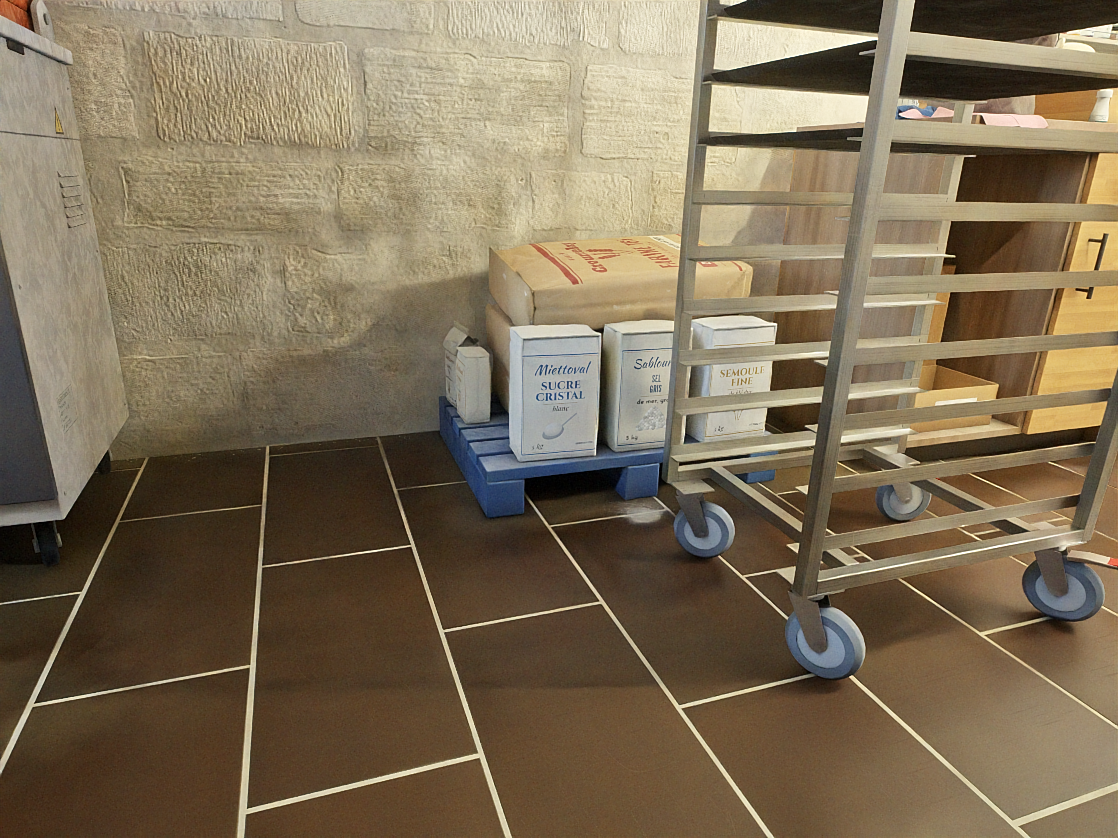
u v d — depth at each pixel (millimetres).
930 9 1092
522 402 1607
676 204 2211
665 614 1308
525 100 1968
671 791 934
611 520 1655
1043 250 1934
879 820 900
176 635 1214
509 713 1060
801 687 1131
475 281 2088
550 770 962
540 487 1816
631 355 1655
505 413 2005
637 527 1626
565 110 2015
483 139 1959
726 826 886
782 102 2218
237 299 1886
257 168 1803
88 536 1523
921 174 1756
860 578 1113
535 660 1176
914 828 891
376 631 1238
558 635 1241
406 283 2015
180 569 1410
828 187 2063
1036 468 2023
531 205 2065
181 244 1806
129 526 1569
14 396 1207
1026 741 1034
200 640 1203
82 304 1543
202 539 1523
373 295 1996
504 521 1636
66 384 1394
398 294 2020
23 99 1302
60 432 1336
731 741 1019
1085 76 1015
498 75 1924
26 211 1267
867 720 1066
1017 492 1863
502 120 1963
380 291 1998
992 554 1202
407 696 1089
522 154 2011
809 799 928
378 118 1861
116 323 1810
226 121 1752
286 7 1722
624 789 935
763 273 2392
